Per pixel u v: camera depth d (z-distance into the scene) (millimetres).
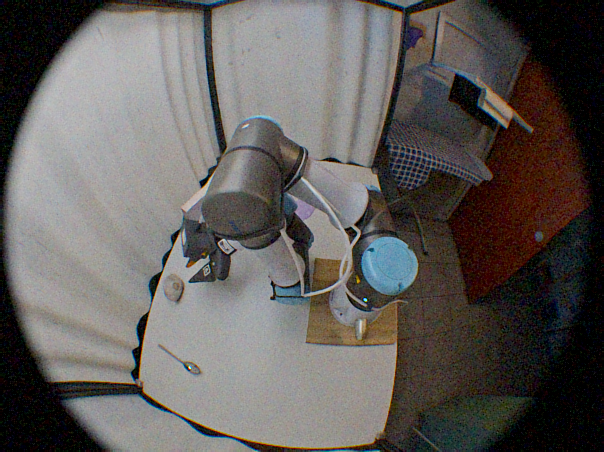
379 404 272
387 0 343
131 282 339
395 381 849
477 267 1096
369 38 356
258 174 172
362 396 293
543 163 322
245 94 578
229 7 267
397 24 271
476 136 879
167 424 150
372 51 395
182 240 317
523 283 1072
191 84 442
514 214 681
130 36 115
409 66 697
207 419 231
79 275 166
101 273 231
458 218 1461
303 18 330
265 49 433
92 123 149
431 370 843
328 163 758
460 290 1204
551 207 300
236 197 154
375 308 299
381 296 259
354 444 197
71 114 90
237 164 172
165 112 372
